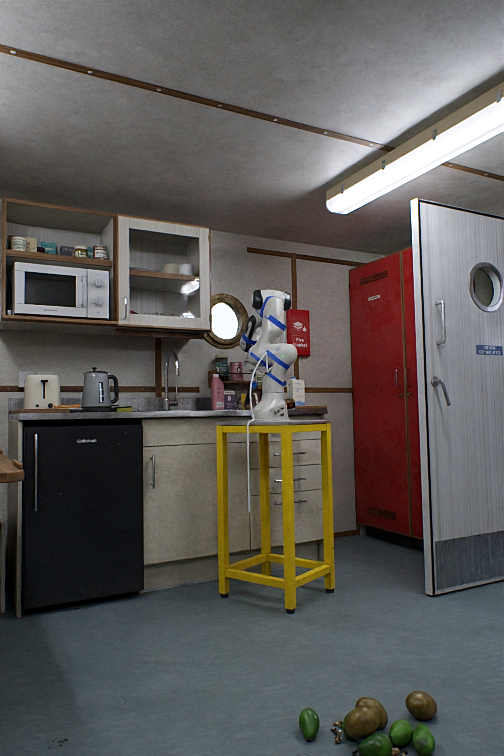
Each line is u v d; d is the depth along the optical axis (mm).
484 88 2141
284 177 2914
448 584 2737
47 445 2590
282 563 2959
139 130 2407
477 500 2868
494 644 2141
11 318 2737
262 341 2832
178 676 1927
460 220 2945
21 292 2782
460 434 2843
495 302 3047
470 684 1832
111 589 2680
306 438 3290
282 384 2807
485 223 3033
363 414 4024
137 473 2774
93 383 2965
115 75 2010
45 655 2118
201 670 1969
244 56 1923
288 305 2970
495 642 2159
